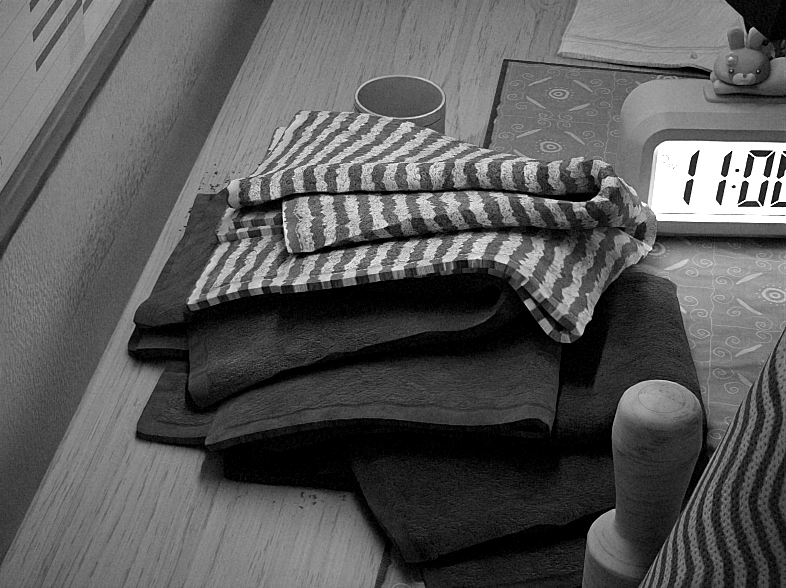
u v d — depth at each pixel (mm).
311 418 837
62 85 857
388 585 800
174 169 1124
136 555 814
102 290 996
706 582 614
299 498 846
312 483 850
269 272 894
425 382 849
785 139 982
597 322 902
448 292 871
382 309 873
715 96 989
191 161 1165
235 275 905
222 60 1220
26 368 881
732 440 619
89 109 937
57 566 807
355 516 837
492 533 806
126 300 1047
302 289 865
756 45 973
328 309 882
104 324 1007
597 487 824
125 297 1044
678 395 692
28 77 809
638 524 712
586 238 908
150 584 799
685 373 850
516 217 877
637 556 717
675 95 994
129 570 806
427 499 823
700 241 1023
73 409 966
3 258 832
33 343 888
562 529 820
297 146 983
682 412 685
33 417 900
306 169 928
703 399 909
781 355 600
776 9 476
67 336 942
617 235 946
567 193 903
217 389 877
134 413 894
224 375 877
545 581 797
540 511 813
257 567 809
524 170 896
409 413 832
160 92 1072
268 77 1169
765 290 986
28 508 839
